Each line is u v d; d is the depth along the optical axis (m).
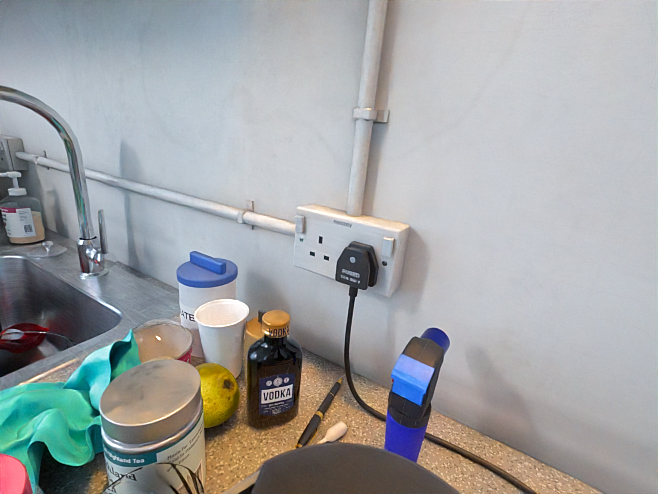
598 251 0.319
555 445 0.382
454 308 0.405
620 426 0.345
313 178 0.465
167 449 0.269
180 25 0.525
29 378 0.438
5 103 0.921
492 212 0.358
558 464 0.386
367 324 0.476
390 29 0.368
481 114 0.342
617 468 0.356
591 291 0.329
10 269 0.781
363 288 0.389
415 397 0.304
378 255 0.395
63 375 0.452
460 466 0.376
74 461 0.298
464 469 0.373
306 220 0.438
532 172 0.331
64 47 0.707
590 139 0.303
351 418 0.424
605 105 0.292
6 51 0.844
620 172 0.298
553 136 0.316
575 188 0.317
